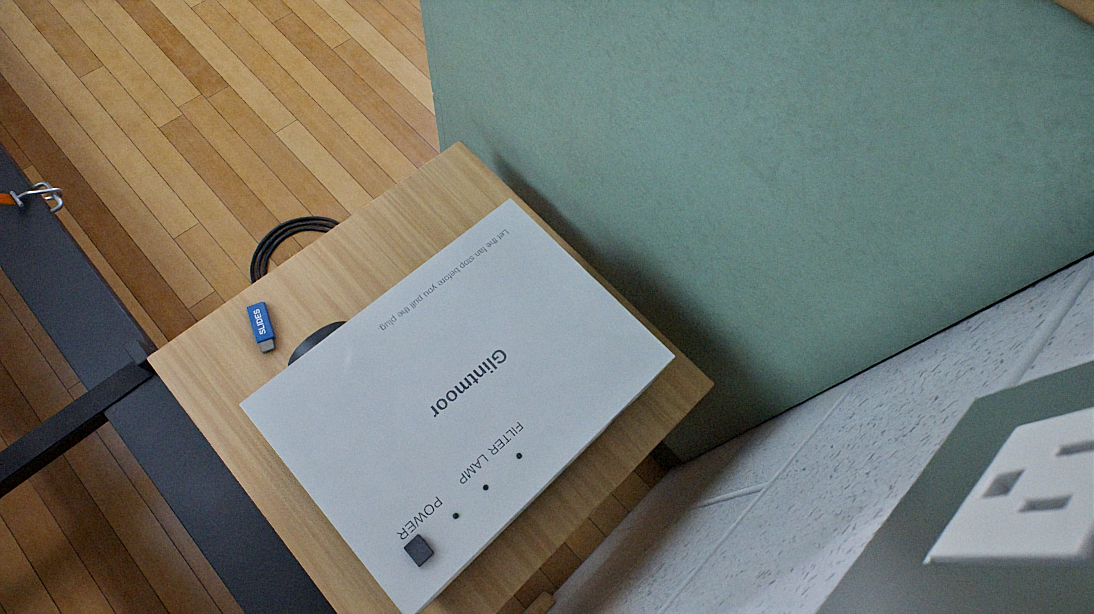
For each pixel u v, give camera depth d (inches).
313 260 24.12
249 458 21.05
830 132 13.96
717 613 12.26
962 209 12.75
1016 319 11.99
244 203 45.55
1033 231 11.93
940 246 13.71
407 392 18.47
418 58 52.19
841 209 15.15
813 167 14.97
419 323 19.37
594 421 18.53
